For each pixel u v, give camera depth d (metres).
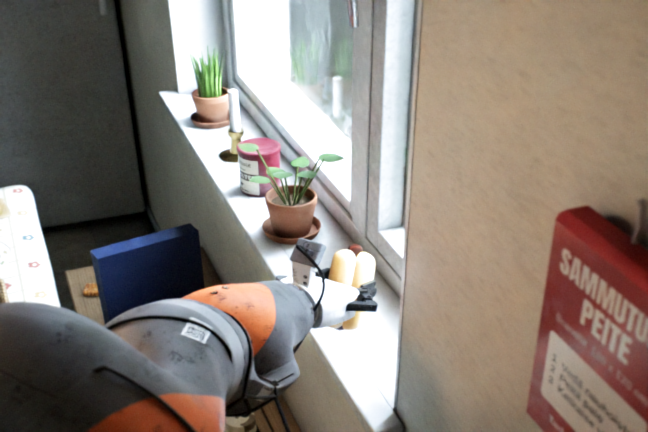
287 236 1.653
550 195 0.764
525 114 0.772
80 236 3.313
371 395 1.293
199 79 2.037
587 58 0.673
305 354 1.673
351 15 1.303
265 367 1.029
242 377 0.890
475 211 0.900
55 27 2.880
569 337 0.711
